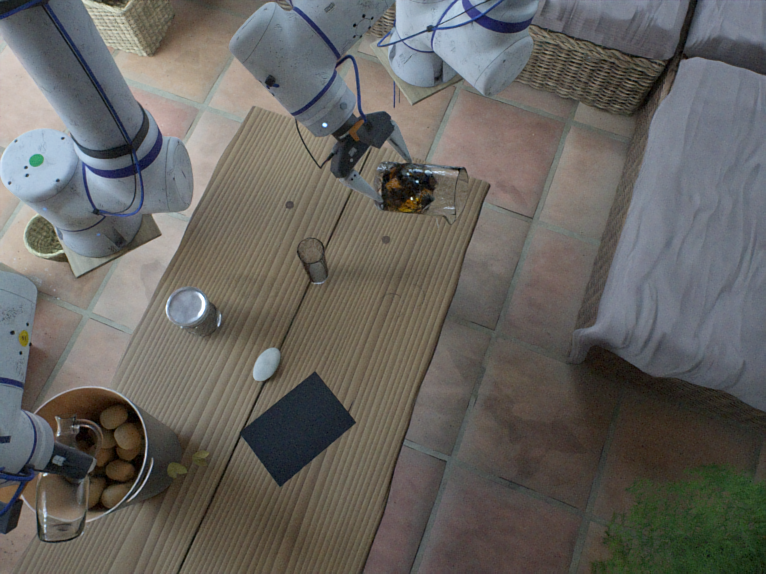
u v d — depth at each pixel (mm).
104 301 2000
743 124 1680
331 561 1254
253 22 878
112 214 1249
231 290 1438
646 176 1702
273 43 887
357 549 1261
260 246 1472
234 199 1511
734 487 1503
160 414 1350
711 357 1492
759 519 1356
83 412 1181
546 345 1937
